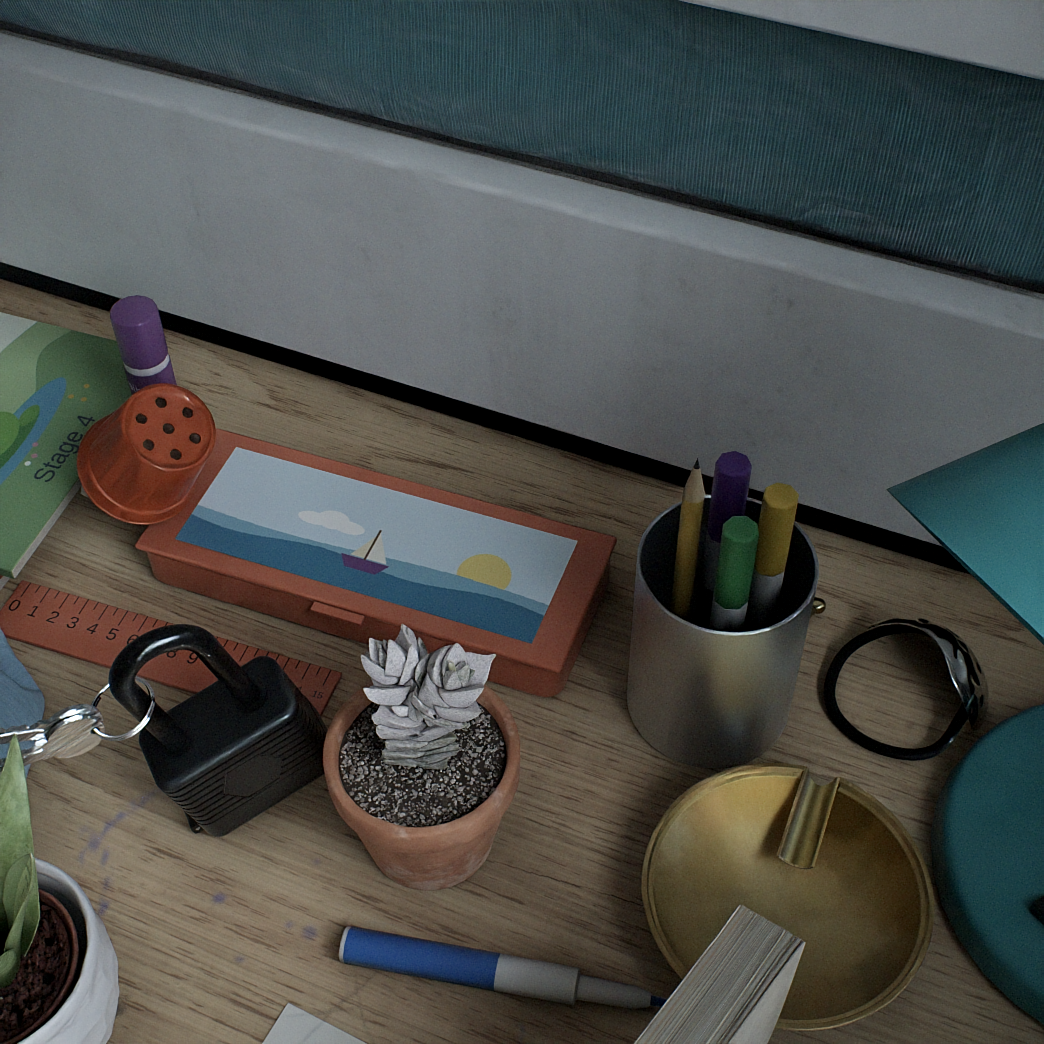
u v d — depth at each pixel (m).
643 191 0.644
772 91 0.569
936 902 0.604
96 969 0.523
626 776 0.642
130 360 0.709
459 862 0.586
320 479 0.713
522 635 0.654
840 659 0.669
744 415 0.659
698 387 0.658
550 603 0.666
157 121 0.674
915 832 0.624
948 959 0.588
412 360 0.720
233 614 0.698
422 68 0.619
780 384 0.637
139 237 0.736
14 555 0.698
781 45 0.548
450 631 0.656
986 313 0.575
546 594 0.669
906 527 0.668
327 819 0.629
